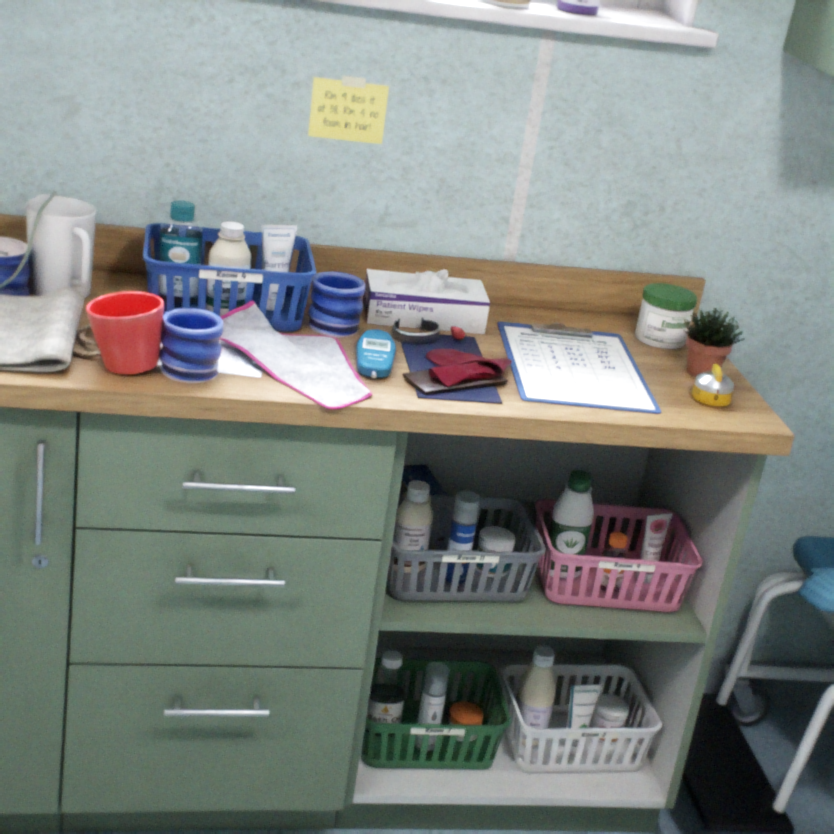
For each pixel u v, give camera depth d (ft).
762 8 7.641
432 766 8.071
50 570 6.790
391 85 7.523
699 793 8.245
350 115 7.564
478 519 8.038
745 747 8.717
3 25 7.117
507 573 7.916
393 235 7.911
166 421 6.519
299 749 7.516
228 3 7.215
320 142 7.607
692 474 8.017
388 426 6.593
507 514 8.592
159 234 7.466
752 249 8.285
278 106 7.486
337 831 8.072
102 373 6.454
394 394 6.710
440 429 6.642
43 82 7.264
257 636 7.146
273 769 7.550
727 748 8.678
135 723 7.276
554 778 8.181
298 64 7.402
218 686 7.251
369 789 7.861
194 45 7.284
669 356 7.725
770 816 8.163
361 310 7.318
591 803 8.085
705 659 7.729
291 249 7.392
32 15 7.114
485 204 7.908
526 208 7.955
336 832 8.064
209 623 7.067
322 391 6.598
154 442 6.559
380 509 6.911
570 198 7.968
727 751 8.651
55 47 7.196
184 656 7.134
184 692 7.235
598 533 8.539
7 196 7.502
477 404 6.742
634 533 8.607
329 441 6.694
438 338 7.454
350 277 7.385
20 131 7.359
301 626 7.159
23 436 6.449
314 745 7.519
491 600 7.619
